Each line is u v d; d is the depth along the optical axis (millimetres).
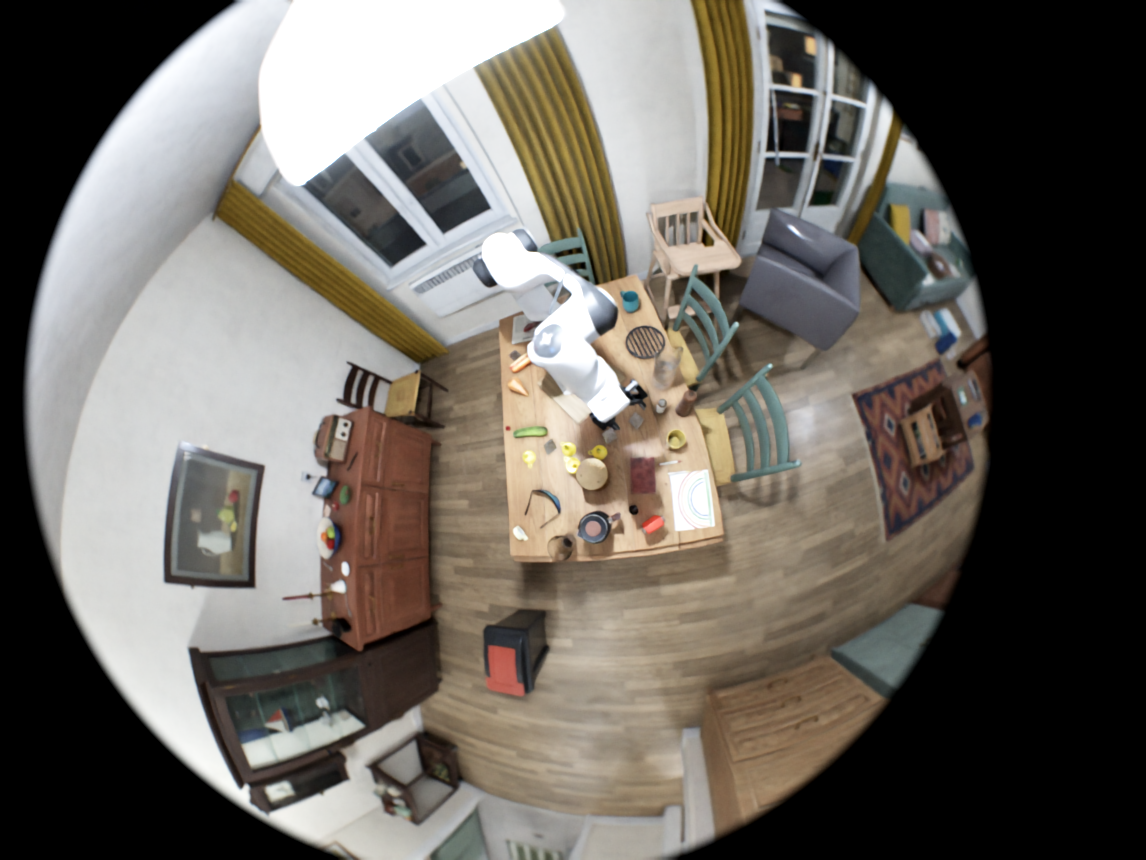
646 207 1367
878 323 770
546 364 414
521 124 855
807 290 765
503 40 140
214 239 885
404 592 1409
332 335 1859
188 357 804
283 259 1314
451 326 2508
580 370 413
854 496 709
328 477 1406
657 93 660
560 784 655
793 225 843
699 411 1088
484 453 2076
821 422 987
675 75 530
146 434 535
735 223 1151
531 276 533
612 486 905
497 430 2100
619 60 536
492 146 1044
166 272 611
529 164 1035
